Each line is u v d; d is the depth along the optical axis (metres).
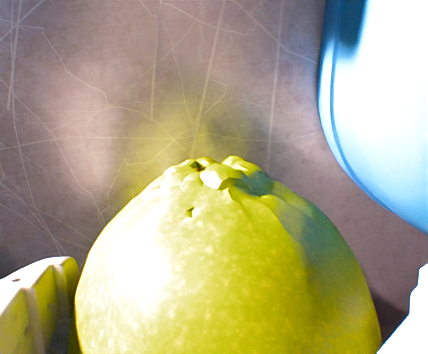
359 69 0.096
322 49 0.114
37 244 0.133
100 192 0.128
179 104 0.121
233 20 0.114
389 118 0.088
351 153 0.107
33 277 0.094
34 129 0.123
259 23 0.115
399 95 0.086
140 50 0.117
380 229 0.131
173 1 0.113
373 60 0.091
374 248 0.133
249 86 0.119
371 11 0.091
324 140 0.123
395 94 0.086
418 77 0.082
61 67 0.118
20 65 0.118
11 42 0.116
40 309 0.093
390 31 0.086
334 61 0.107
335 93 0.109
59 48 0.117
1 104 0.121
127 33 0.115
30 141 0.124
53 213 0.130
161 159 0.125
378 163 0.095
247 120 0.122
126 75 0.119
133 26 0.115
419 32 0.081
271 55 0.117
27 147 0.124
